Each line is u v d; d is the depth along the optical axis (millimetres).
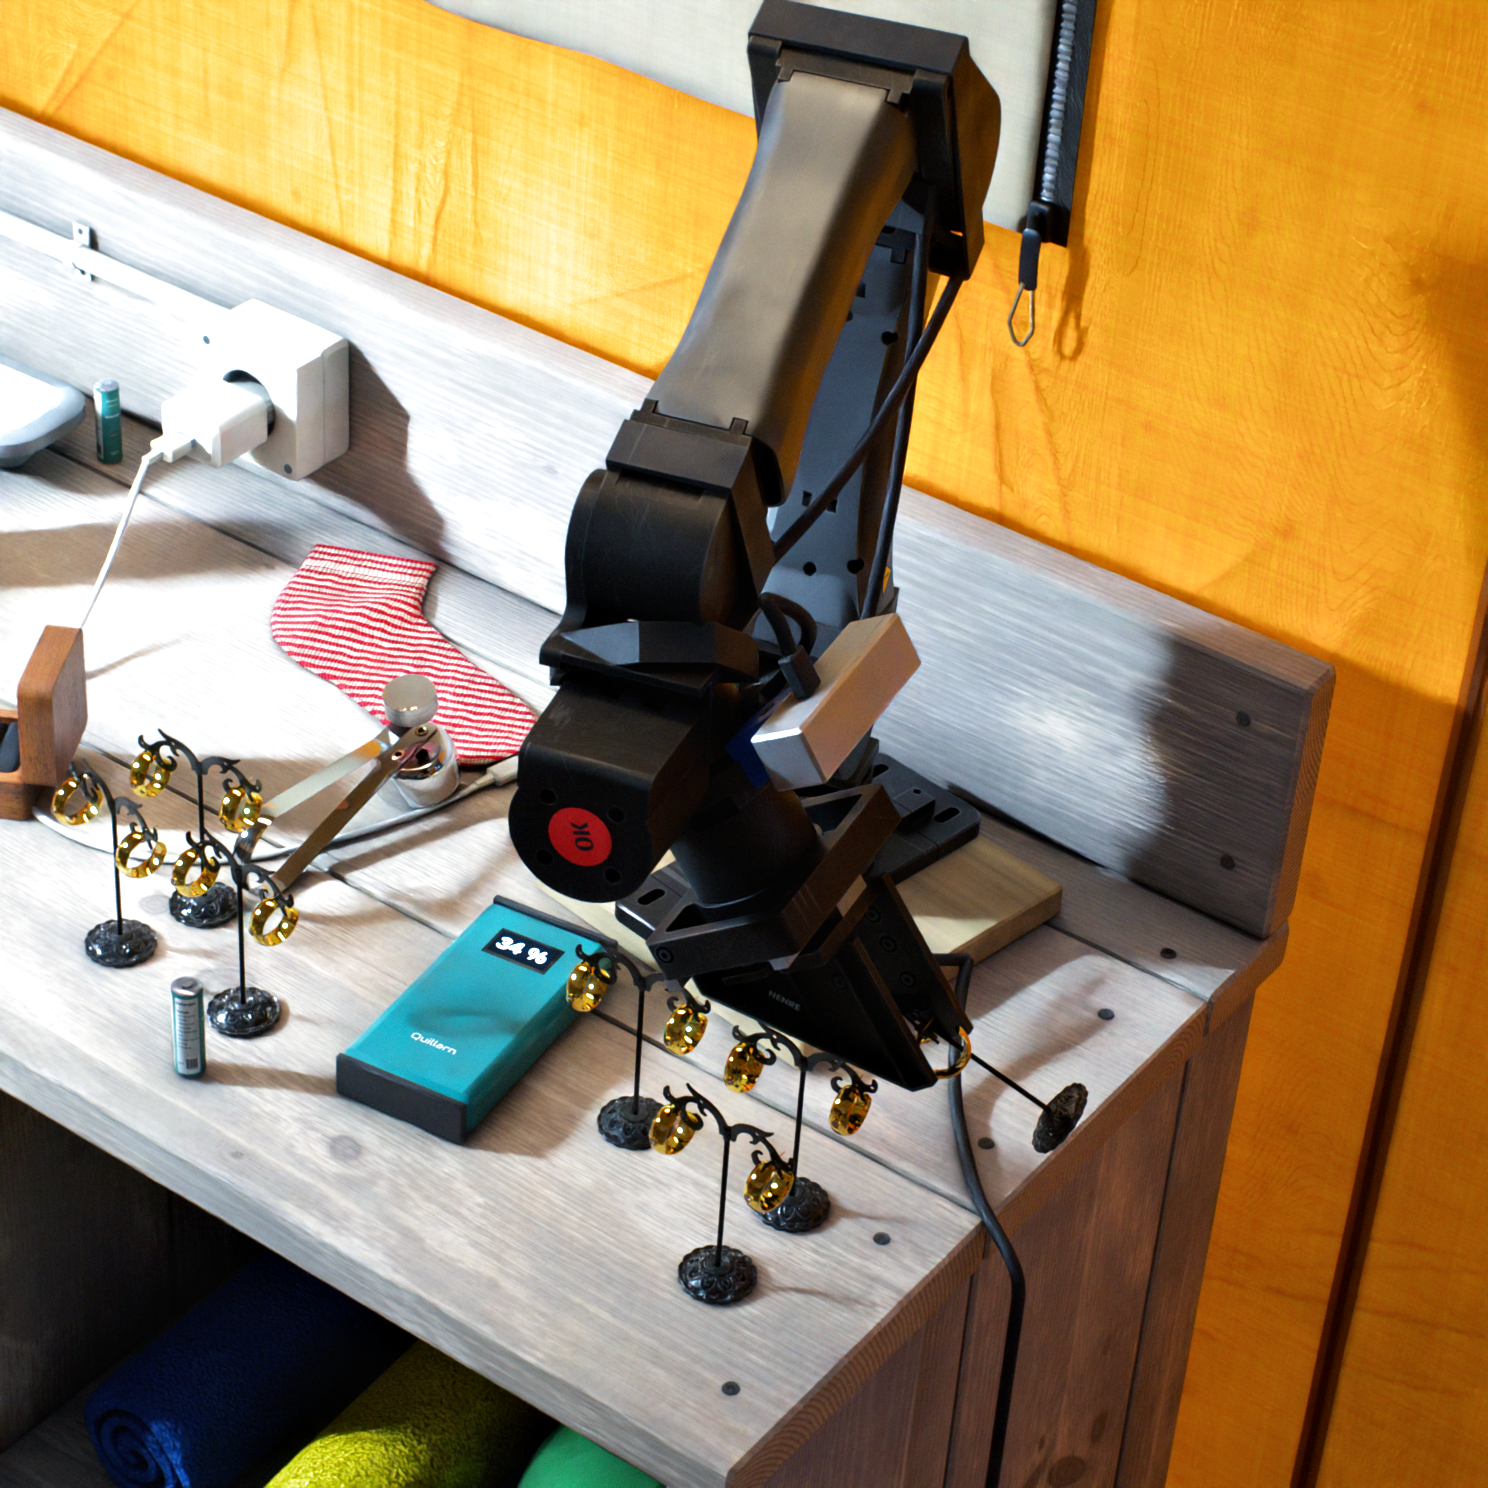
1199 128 1665
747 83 1804
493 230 1969
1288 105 1631
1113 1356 1813
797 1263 1525
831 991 1450
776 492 1420
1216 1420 2045
